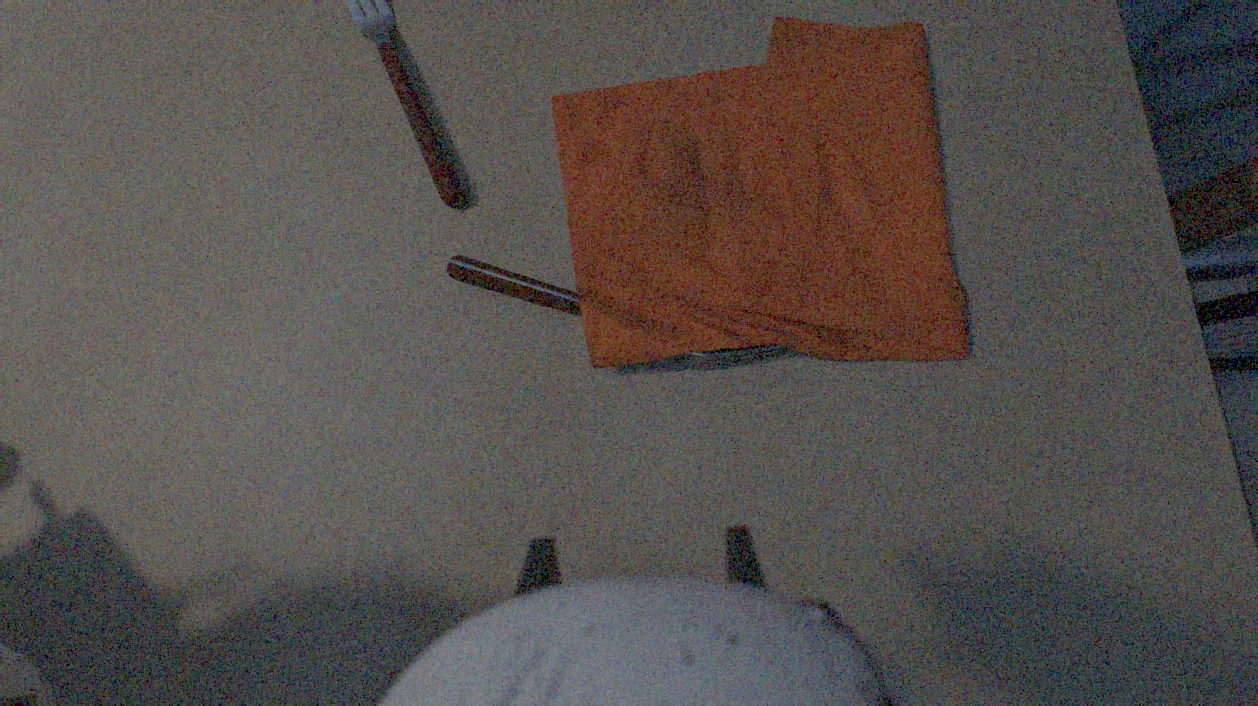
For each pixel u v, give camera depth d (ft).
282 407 0.924
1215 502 0.840
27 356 0.961
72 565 0.875
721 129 1.017
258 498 0.890
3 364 0.959
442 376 0.927
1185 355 0.894
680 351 0.836
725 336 0.854
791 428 0.888
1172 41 2.071
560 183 1.006
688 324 0.877
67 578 0.870
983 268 0.940
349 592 0.851
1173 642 0.797
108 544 0.881
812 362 0.912
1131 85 1.014
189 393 0.935
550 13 1.096
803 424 0.888
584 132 1.025
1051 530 0.838
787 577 0.835
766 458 0.878
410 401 0.919
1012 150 0.991
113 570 0.871
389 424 0.911
